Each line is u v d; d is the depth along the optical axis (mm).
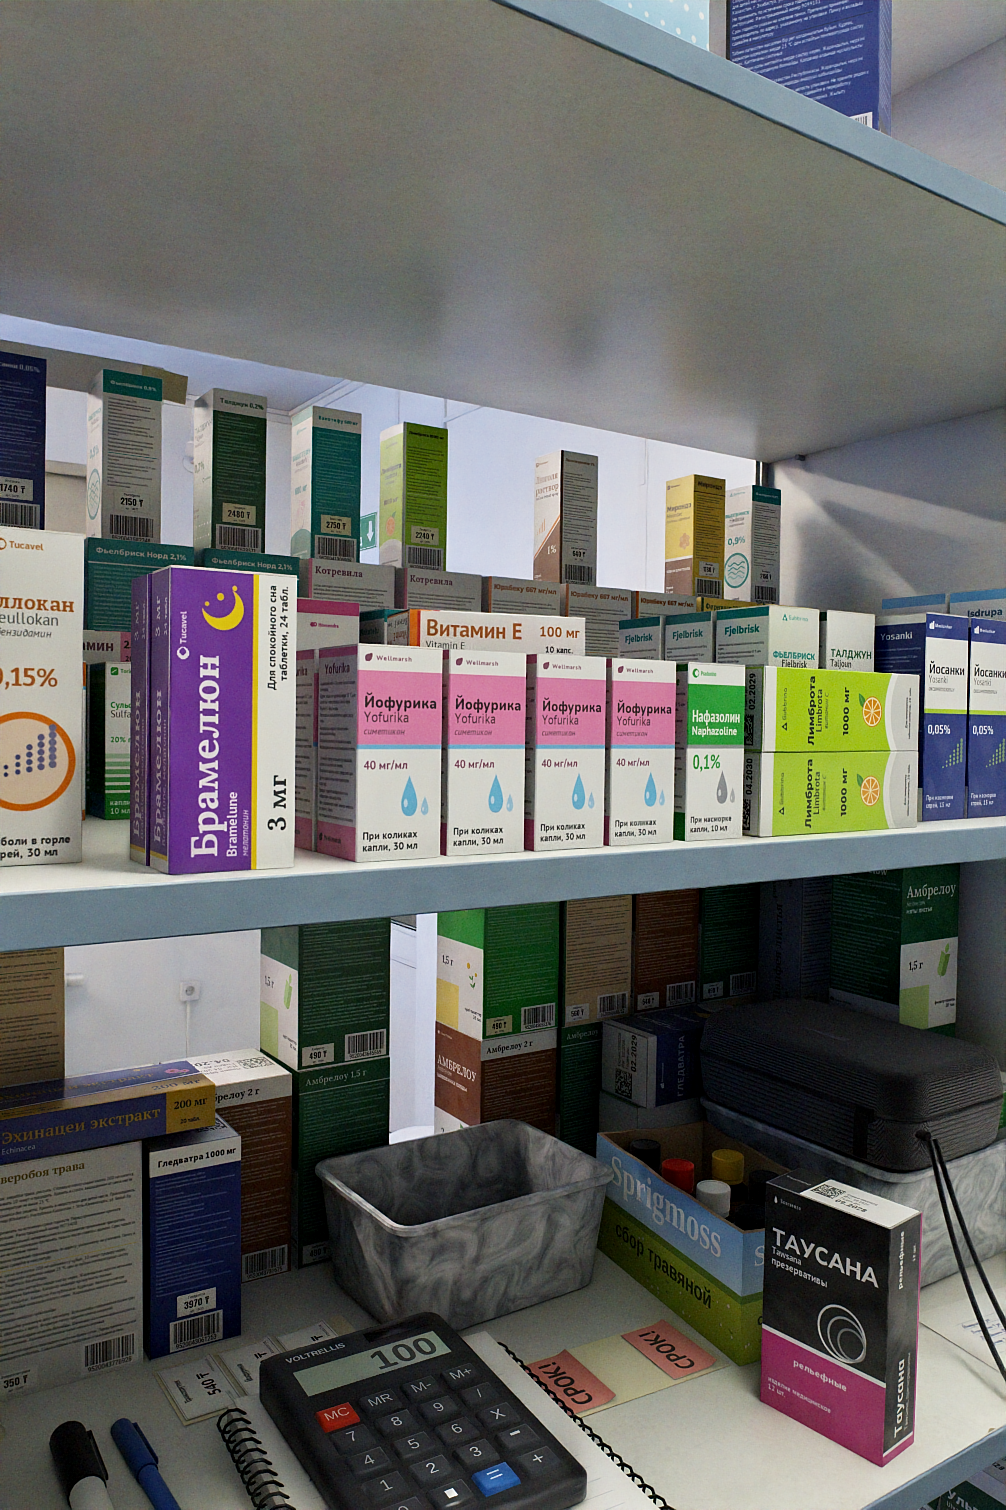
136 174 495
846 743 499
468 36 392
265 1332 645
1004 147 833
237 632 343
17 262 593
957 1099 689
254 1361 612
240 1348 625
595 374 777
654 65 409
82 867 348
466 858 386
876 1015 824
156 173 494
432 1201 753
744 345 712
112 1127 600
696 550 932
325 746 389
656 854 420
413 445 783
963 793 580
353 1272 675
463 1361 550
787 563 1016
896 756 519
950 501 875
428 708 382
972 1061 705
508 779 402
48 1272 582
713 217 532
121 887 312
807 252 569
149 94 431
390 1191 736
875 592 936
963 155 862
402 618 440
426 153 475
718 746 459
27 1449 534
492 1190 780
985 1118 706
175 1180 617
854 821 504
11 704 346
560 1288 688
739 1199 718
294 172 493
